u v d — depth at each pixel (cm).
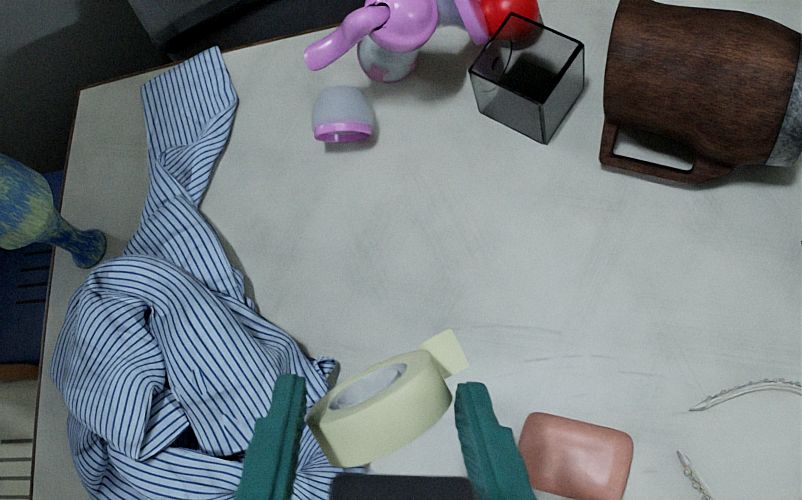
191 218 67.5
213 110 75.7
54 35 136.9
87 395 52.0
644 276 58.1
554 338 58.2
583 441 52.2
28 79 140.9
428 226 64.8
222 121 72.8
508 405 57.2
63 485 64.7
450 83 69.7
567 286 59.5
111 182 76.5
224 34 102.1
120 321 53.5
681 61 51.3
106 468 59.5
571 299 59.0
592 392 55.8
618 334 57.0
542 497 53.9
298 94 74.0
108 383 52.1
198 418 52.0
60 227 66.8
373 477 14.1
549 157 64.2
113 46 148.6
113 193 75.9
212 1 95.6
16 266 104.6
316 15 106.8
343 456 23.9
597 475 51.0
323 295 64.9
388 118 70.0
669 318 56.3
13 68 136.4
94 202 76.2
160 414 51.9
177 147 73.8
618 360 56.2
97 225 74.9
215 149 72.0
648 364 55.5
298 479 51.6
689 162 60.5
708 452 51.8
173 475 50.5
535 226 62.1
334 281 65.2
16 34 130.9
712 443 51.9
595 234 60.5
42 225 61.8
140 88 80.6
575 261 60.1
